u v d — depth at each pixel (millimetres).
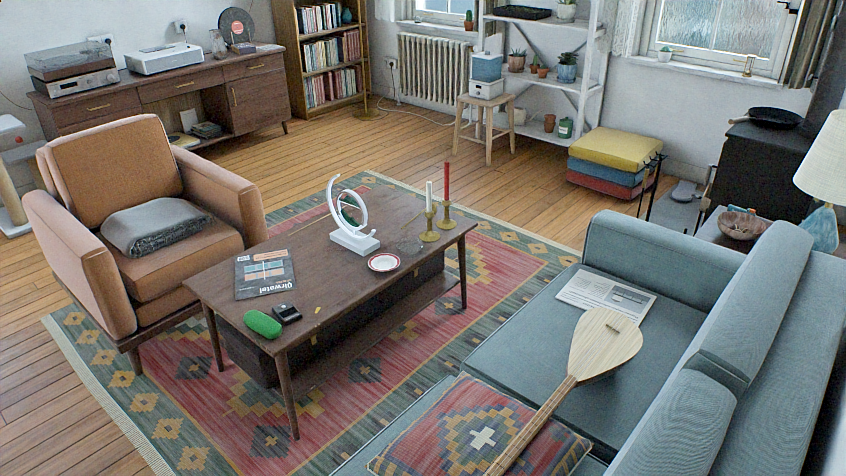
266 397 2097
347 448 1893
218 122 4201
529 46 4083
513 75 3952
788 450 935
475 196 3517
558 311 1830
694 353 1106
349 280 1968
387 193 2553
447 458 1219
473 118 4725
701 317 1790
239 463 1842
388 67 5108
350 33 4916
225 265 2063
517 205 3404
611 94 3806
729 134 2463
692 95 3439
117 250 2199
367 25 5122
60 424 1985
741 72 3253
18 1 3176
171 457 1861
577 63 3881
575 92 3987
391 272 2007
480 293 2640
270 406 2059
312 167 3953
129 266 2103
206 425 1982
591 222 2040
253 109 4163
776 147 2348
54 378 2189
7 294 2690
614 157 3348
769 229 1495
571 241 3034
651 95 3619
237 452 1881
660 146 3517
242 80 4006
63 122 3184
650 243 1898
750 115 2585
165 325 2196
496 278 2743
